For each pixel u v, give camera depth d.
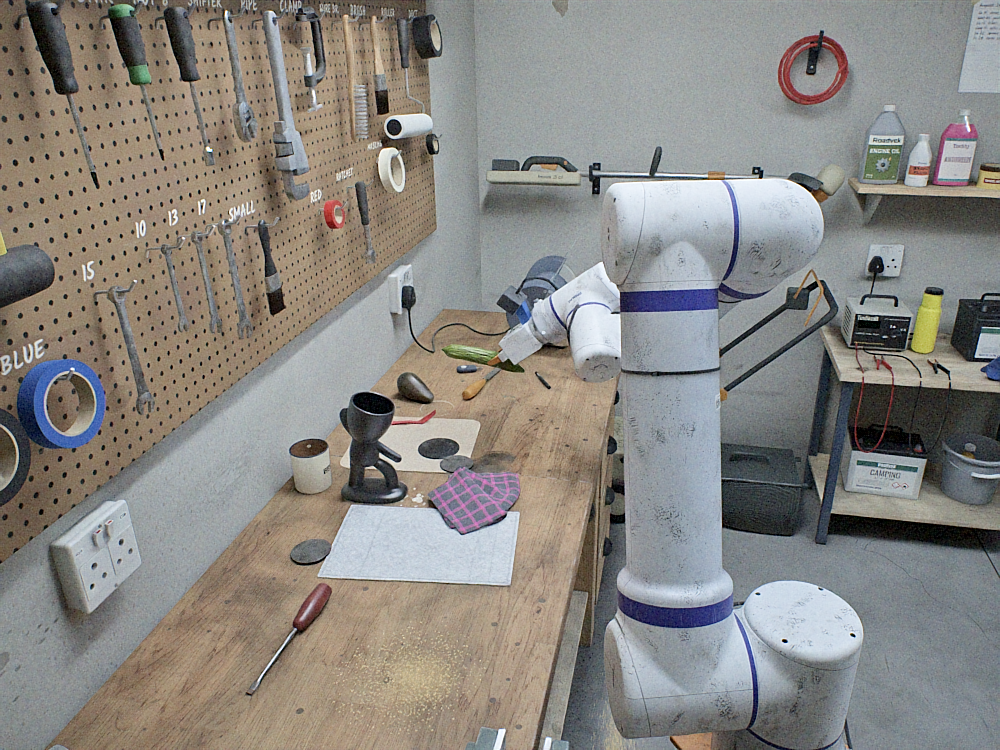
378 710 1.105
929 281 2.918
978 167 2.732
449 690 1.139
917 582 2.714
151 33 1.135
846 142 2.792
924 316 2.721
